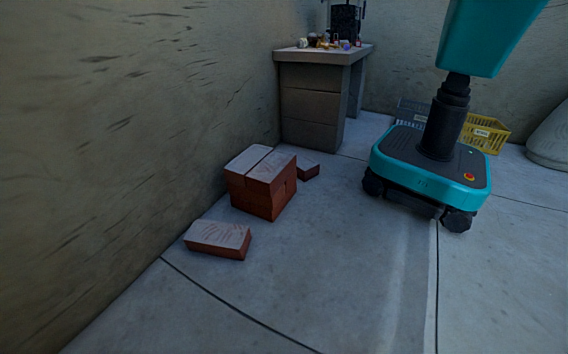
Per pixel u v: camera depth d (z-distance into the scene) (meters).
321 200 1.042
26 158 0.374
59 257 0.462
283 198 0.969
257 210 0.943
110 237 0.591
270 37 1.077
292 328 0.585
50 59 0.369
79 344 0.523
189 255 0.807
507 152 1.347
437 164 0.835
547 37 1.117
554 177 1.080
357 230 0.882
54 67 0.377
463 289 0.616
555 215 0.844
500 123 1.333
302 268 0.755
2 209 0.364
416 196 0.877
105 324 0.567
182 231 0.885
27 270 0.414
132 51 0.515
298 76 1.199
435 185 0.778
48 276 0.449
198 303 0.650
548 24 1.095
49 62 0.369
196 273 0.743
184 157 0.805
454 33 0.539
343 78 1.107
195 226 0.838
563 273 0.636
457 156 0.882
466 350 0.482
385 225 0.892
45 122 0.387
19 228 0.388
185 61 0.685
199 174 0.901
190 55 0.695
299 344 0.550
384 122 1.787
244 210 0.994
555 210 0.869
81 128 0.456
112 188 0.572
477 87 1.406
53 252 0.449
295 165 0.997
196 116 0.805
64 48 0.382
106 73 0.473
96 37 0.426
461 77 0.667
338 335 0.558
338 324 0.585
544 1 0.423
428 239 0.809
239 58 0.922
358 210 0.975
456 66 0.605
